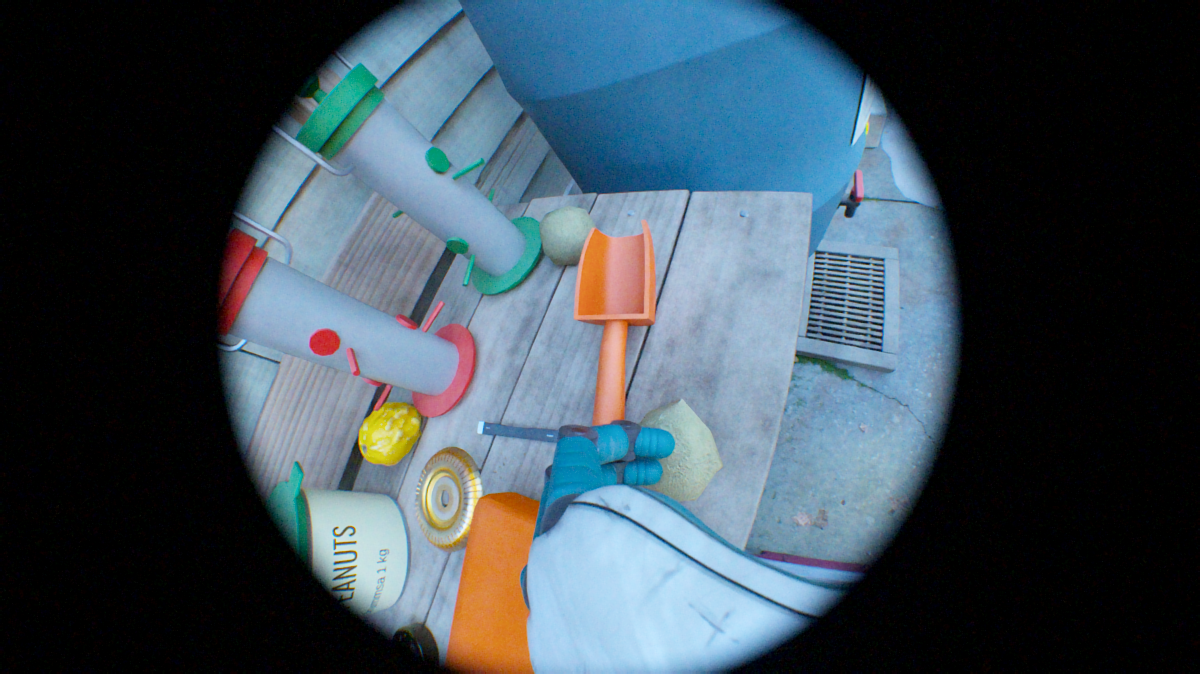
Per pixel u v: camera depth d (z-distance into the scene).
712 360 0.214
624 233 0.304
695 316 0.234
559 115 0.332
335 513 0.229
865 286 0.846
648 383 0.230
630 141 0.323
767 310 0.208
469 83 0.493
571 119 0.330
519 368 0.298
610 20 0.206
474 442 0.287
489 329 0.342
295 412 0.319
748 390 0.194
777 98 0.246
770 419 0.181
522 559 0.168
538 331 0.306
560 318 0.298
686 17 0.191
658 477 0.129
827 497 0.698
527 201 0.693
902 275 0.800
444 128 0.487
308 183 0.339
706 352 0.219
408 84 0.412
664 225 0.284
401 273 0.418
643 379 0.234
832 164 0.338
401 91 0.407
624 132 0.314
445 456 0.285
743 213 0.246
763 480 0.169
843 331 0.810
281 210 0.313
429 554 0.258
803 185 0.353
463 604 0.171
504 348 0.318
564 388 0.264
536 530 0.079
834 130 0.290
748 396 0.193
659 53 0.219
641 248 0.253
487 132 0.556
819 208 0.394
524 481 0.245
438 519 0.265
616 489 0.057
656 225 0.289
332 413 0.360
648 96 0.261
